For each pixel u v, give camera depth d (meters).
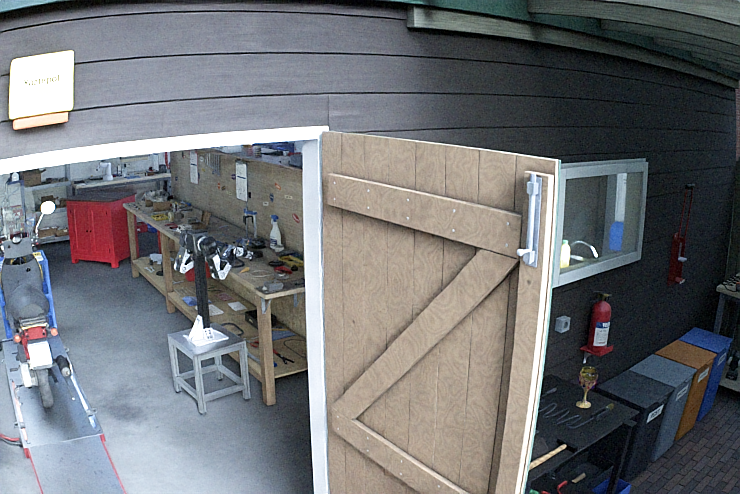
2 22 1.352
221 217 6.113
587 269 3.045
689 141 3.588
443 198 1.577
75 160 1.607
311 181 2.124
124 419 4.039
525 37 2.445
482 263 1.498
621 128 3.055
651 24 1.904
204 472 3.501
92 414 3.675
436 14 2.160
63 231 8.856
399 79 2.185
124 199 7.703
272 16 1.857
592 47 2.723
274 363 4.471
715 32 1.673
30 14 1.404
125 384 4.562
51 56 1.428
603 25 2.675
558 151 2.772
